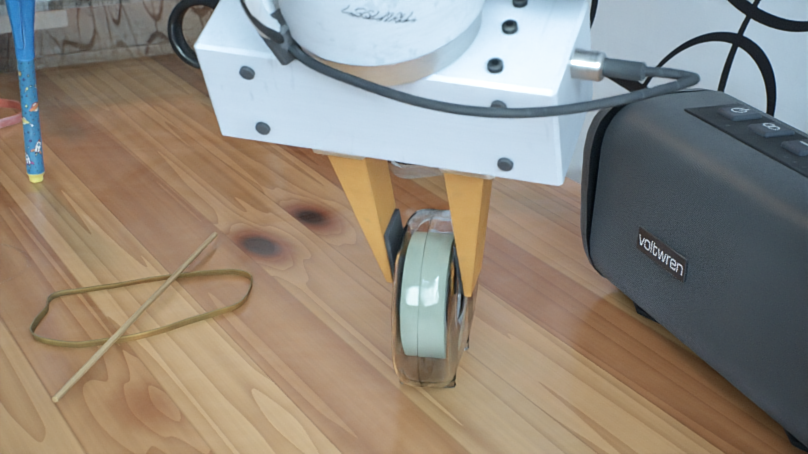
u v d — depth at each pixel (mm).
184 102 1095
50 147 990
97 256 804
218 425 623
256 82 554
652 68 520
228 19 557
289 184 918
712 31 835
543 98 513
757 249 599
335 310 736
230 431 618
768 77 798
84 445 606
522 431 618
